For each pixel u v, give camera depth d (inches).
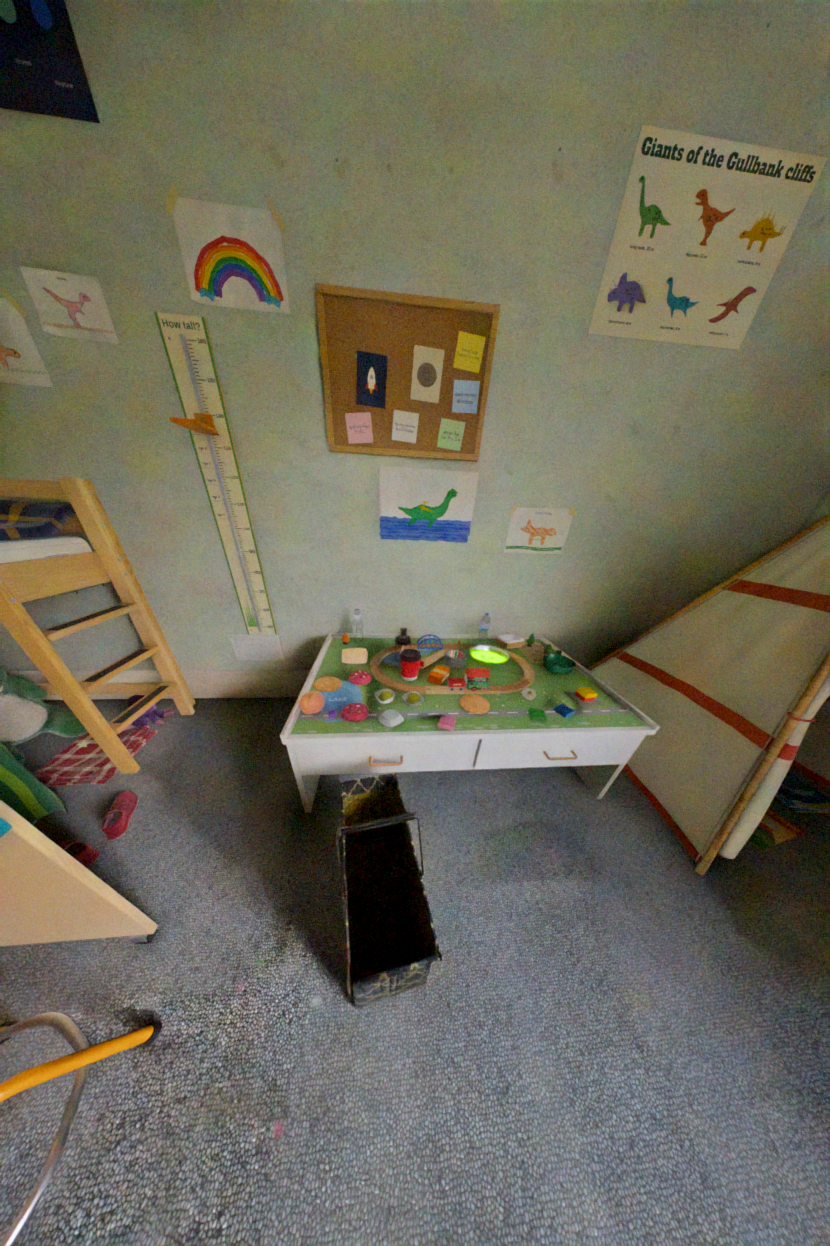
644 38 27.27
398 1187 18.26
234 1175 18.38
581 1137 20.00
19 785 33.13
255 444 41.37
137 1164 18.56
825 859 37.80
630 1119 20.68
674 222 33.34
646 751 46.95
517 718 36.31
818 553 35.26
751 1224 17.71
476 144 29.64
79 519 38.89
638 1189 18.51
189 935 28.55
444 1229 17.24
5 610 30.39
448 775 47.57
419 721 34.99
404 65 27.09
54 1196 17.61
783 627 36.18
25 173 28.59
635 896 33.14
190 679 60.99
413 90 27.79
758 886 34.60
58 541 37.94
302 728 33.00
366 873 33.97
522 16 26.27
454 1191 18.22
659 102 29.14
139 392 37.58
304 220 31.35
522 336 37.49
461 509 47.95
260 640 57.99
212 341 35.64
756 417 44.22
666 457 46.21
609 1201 18.14
